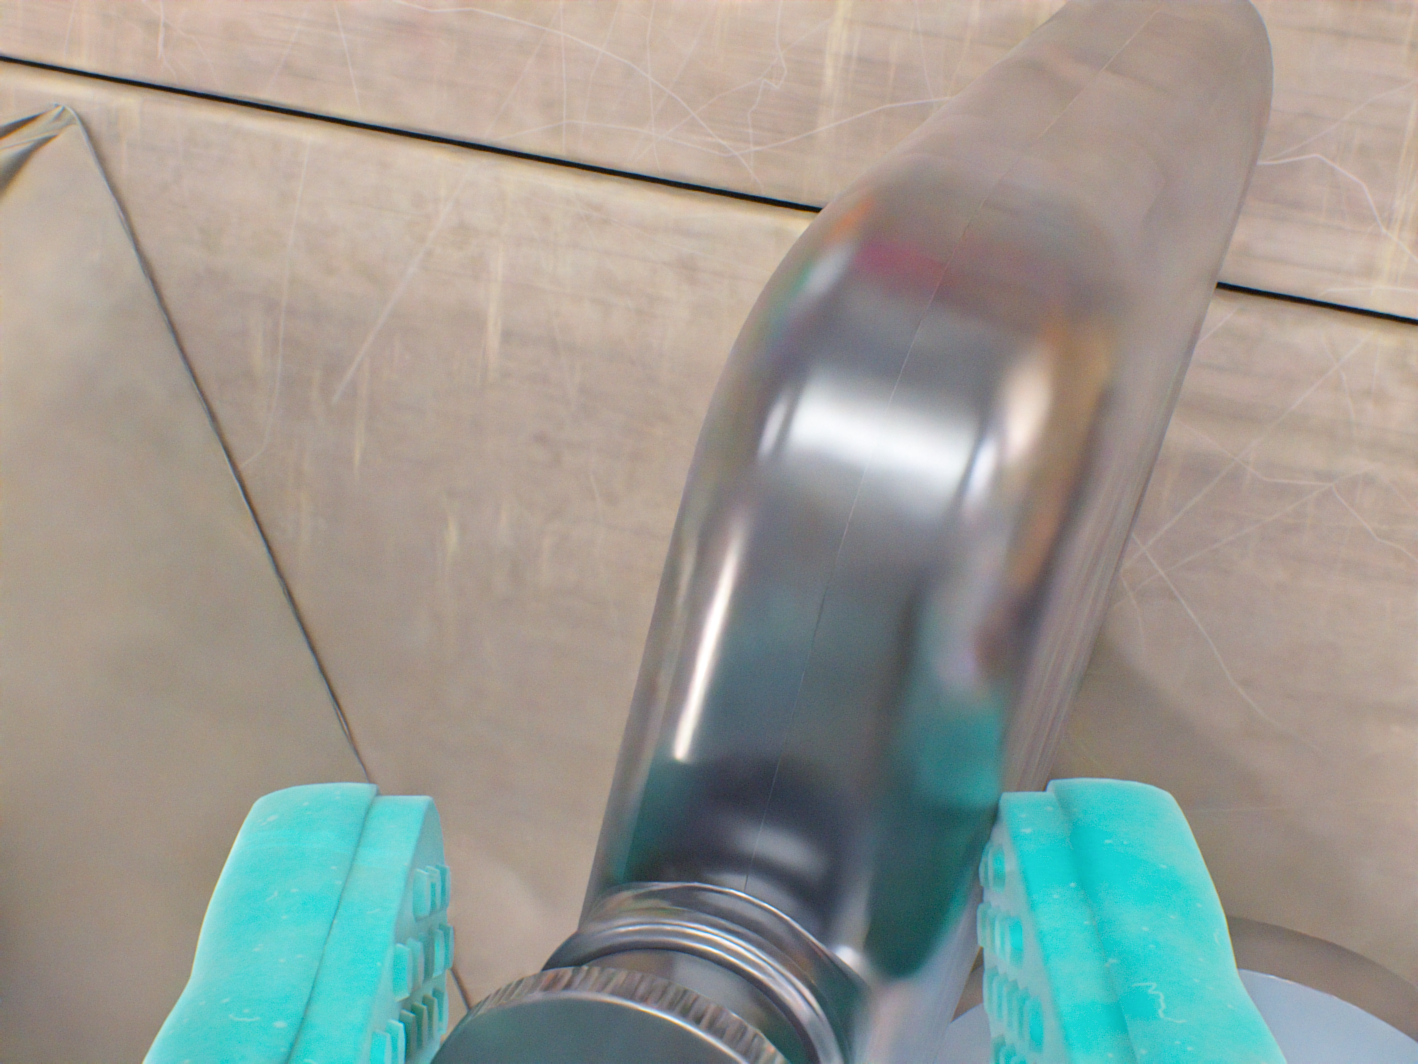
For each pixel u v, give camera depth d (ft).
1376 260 0.769
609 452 0.884
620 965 0.406
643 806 0.428
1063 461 0.400
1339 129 0.758
